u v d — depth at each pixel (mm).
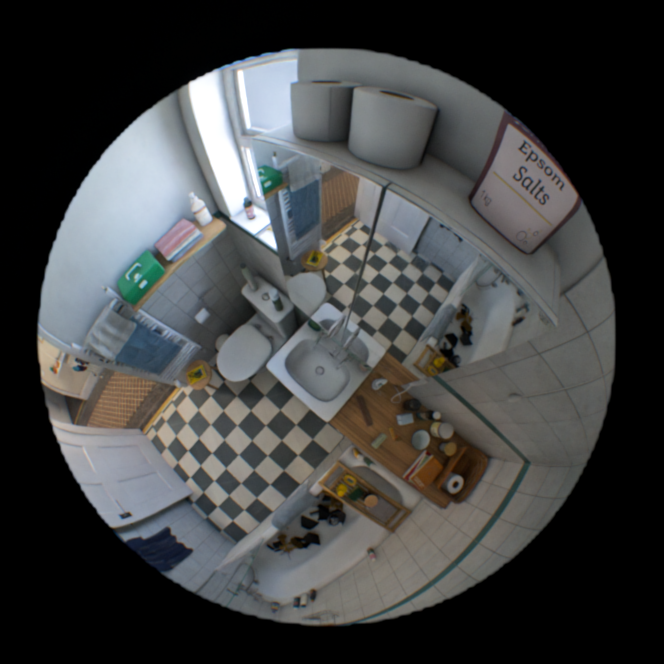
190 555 916
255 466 1739
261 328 1729
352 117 188
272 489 1675
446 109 163
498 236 197
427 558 688
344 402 1140
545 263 192
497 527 521
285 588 1006
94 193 374
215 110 477
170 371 1456
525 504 483
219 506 1578
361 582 806
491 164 154
